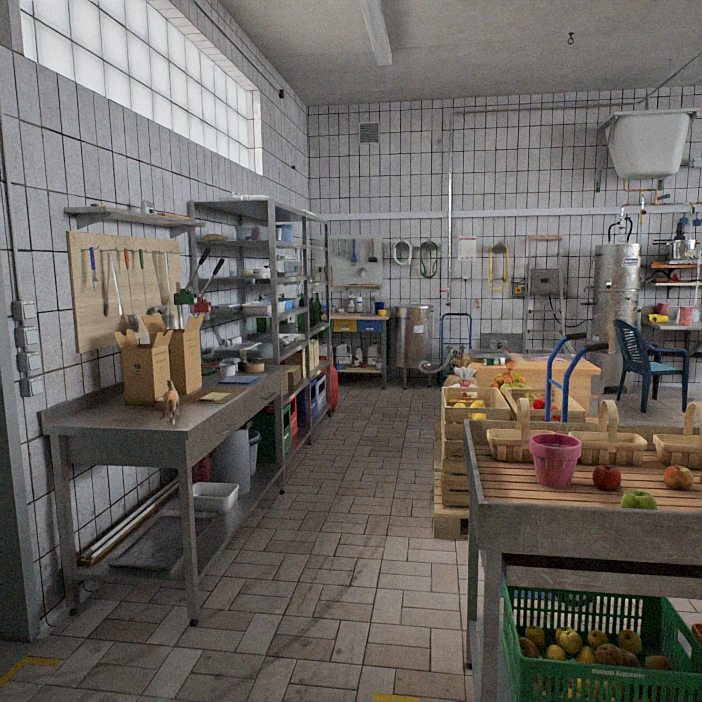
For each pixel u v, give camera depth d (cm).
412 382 695.4
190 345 275.9
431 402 594.1
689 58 526.8
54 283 232.5
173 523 276.7
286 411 396.7
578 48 499.1
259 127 501.6
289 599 246.6
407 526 314.3
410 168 665.2
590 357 635.5
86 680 199.5
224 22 413.3
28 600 218.0
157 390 252.5
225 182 418.9
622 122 571.2
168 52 355.3
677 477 152.3
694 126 613.3
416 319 639.2
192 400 260.6
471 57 518.1
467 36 470.2
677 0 409.3
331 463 414.9
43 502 227.4
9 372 206.9
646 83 599.4
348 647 215.2
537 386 478.4
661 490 153.1
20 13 211.9
